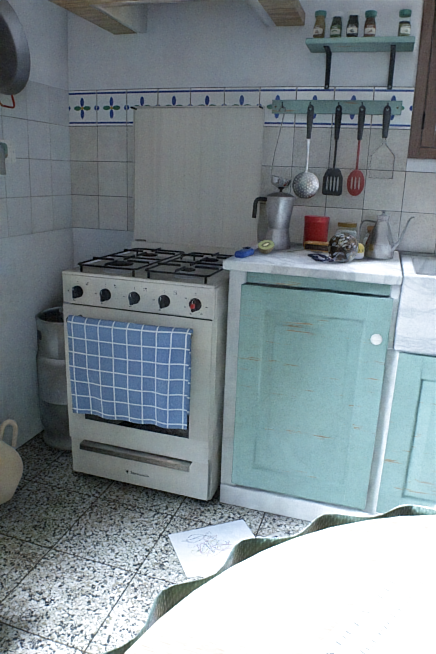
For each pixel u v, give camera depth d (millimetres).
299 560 598
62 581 1539
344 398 1687
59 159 2318
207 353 1719
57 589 1508
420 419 1632
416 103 1922
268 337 1716
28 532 1746
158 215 2255
